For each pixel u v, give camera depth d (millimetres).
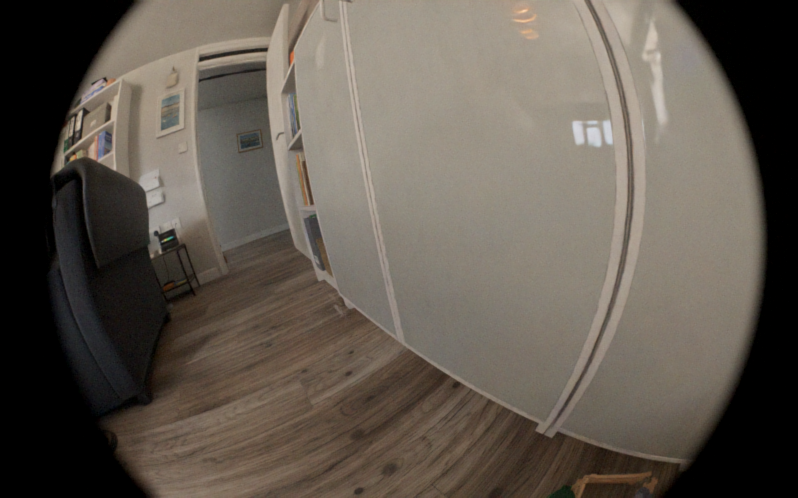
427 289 374
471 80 191
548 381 224
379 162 364
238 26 901
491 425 323
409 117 278
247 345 647
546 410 232
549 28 104
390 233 407
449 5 157
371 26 256
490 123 198
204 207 1321
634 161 102
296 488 202
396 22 220
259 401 412
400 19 213
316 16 364
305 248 1543
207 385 424
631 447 98
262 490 173
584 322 175
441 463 266
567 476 154
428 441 318
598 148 126
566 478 151
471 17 150
